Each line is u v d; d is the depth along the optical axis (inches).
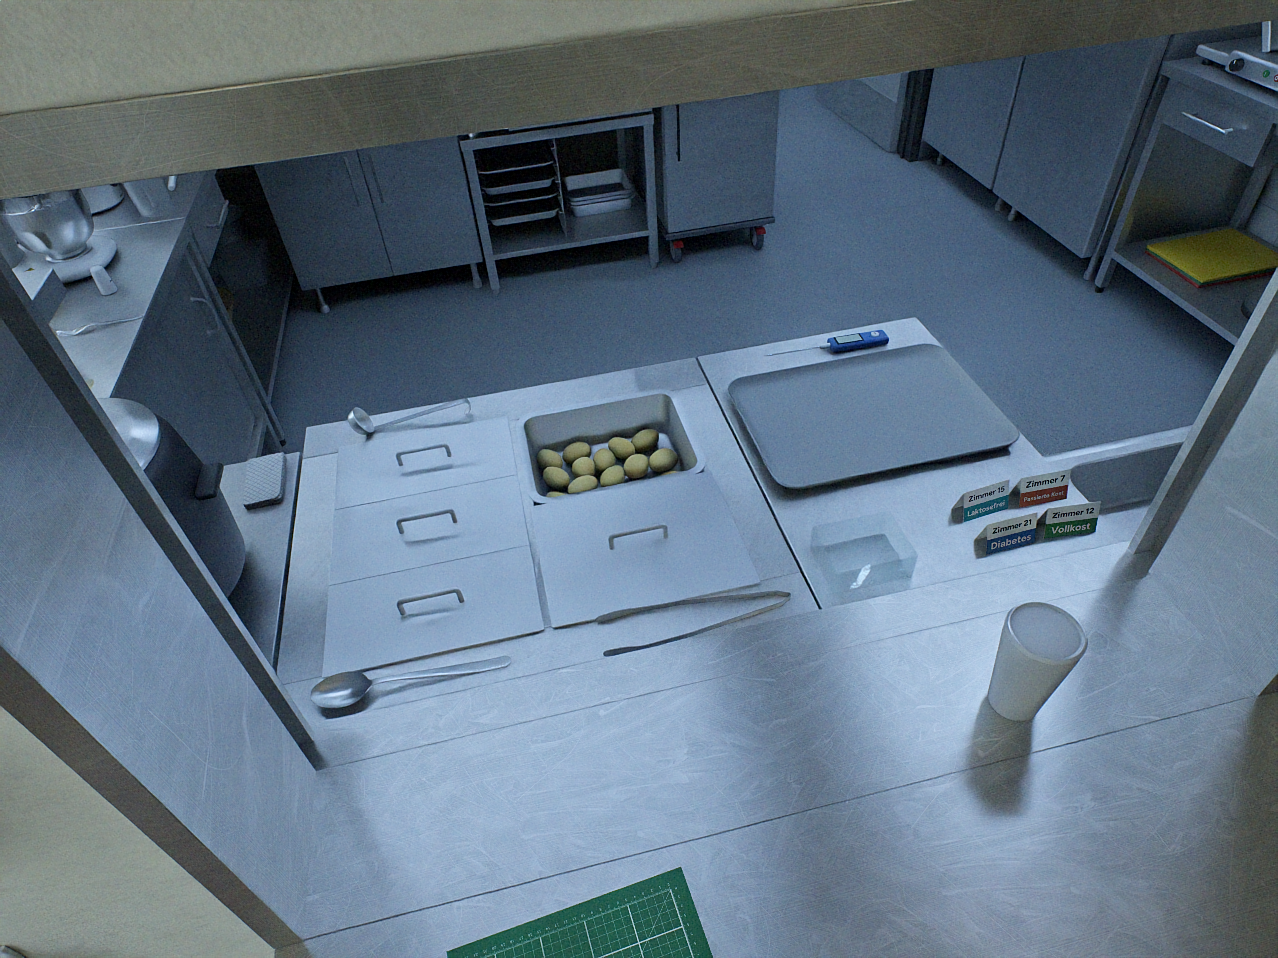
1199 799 37.20
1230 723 39.80
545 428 62.97
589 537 52.37
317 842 38.15
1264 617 39.42
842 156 181.72
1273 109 98.03
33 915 28.98
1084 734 39.83
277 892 33.37
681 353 129.19
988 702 41.40
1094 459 59.07
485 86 13.99
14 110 12.84
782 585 48.90
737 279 145.02
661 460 61.27
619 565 50.48
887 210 161.19
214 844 28.86
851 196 166.72
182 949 33.30
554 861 36.87
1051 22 15.46
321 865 37.36
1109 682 41.82
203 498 45.62
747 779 39.17
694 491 54.91
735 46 14.47
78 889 28.49
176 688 28.36
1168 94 113.54
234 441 100.56
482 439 60.28
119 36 12.51
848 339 66.12
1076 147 129.01
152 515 30.36
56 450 24.02
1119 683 41.74
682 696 42.69
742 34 14.36
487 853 37.31
